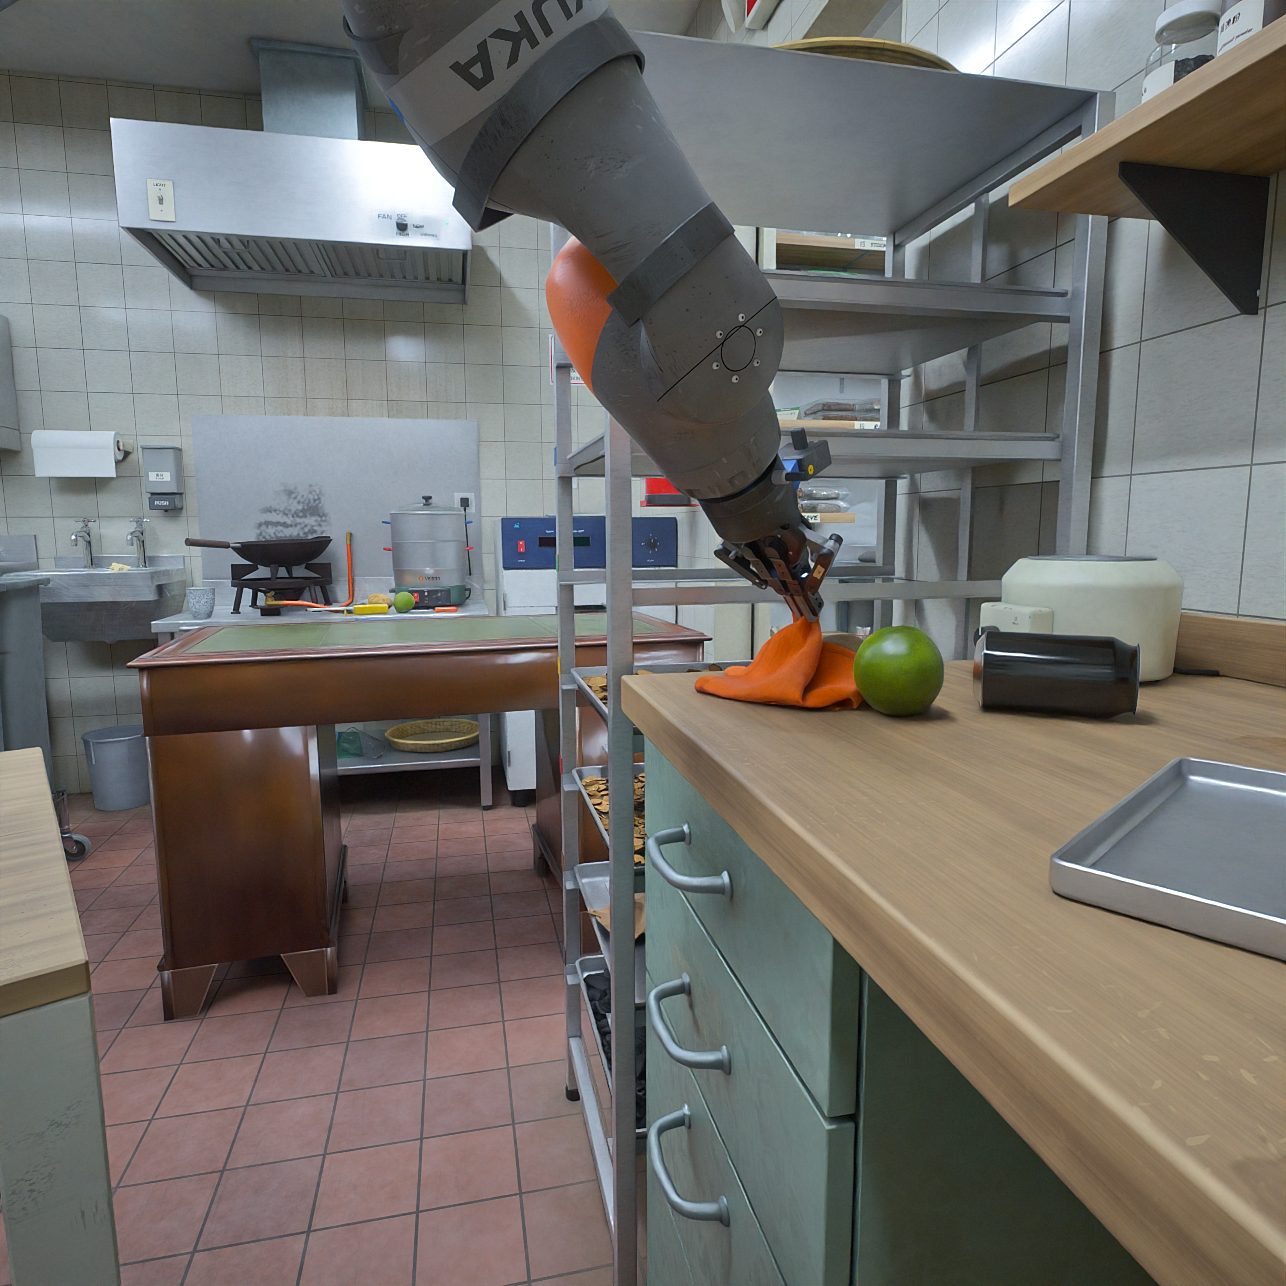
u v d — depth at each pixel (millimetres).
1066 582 781
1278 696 742
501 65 428
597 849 1933
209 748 1660
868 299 938
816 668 726
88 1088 358
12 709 2265
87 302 2994
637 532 2920
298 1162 1317
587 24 439
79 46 2716
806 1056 484
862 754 558
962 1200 483
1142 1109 216
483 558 3421
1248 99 651
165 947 1682
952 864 375
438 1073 1531
